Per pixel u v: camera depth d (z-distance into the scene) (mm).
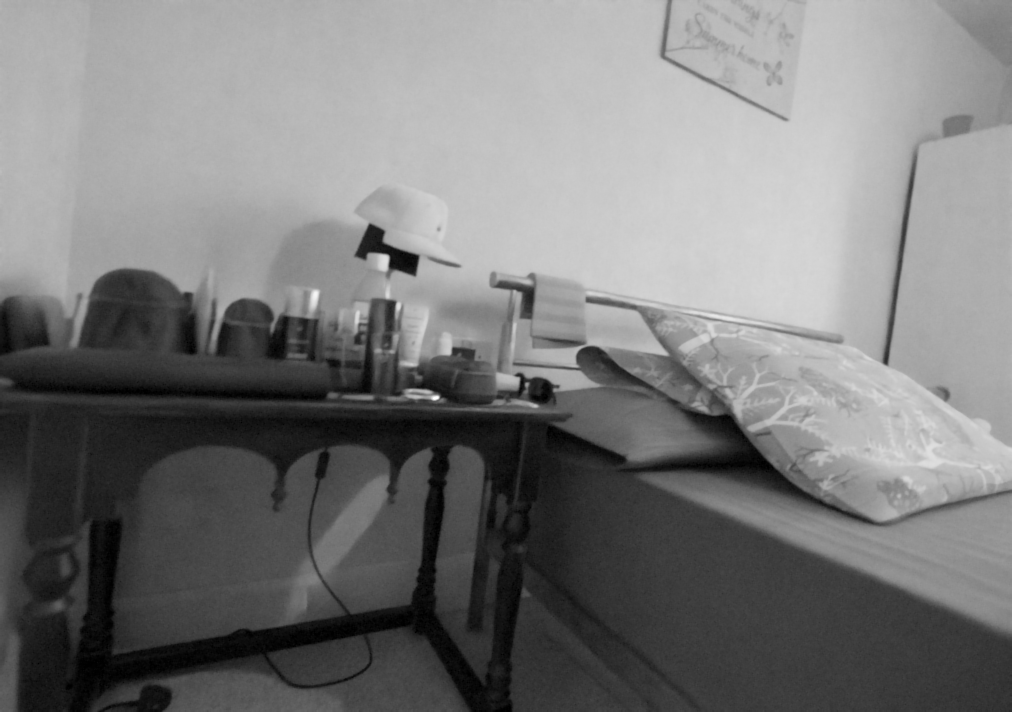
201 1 981
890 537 685
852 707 548
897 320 2294
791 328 1777
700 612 722
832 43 1956
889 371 1277
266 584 1121
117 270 660
